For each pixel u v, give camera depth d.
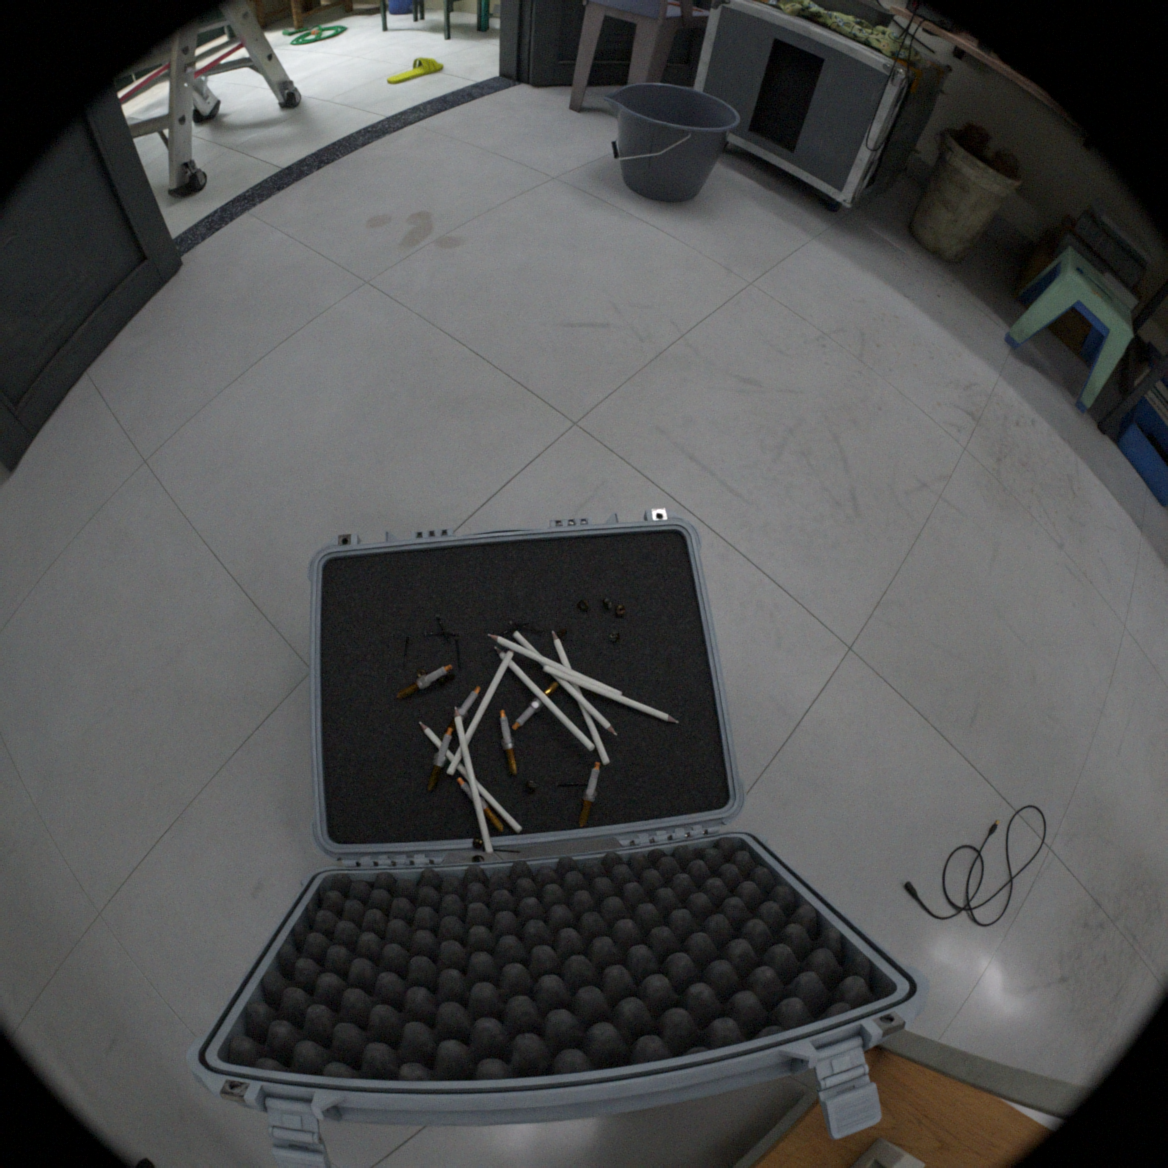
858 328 1.257
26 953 0.685
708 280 1.262
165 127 1.115
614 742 0.764
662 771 0.756
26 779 0.801
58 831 0.781
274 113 1.557
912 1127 0.516
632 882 0.598
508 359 1.139
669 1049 0.351
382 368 1.119
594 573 0.835
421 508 1.022
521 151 1.427
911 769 0.927
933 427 1.175
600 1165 0.685
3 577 0.923
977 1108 0.518
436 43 1.815
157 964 0.734
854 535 1.063
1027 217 1.376
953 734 0.951
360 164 1.390
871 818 0.897
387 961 0.472
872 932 0.834
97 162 0.768
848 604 1.017
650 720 0.776
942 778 0.924
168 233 1.102
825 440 1.130
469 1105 0.295
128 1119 0.604
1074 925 0.829
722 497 1.066
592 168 1.408
